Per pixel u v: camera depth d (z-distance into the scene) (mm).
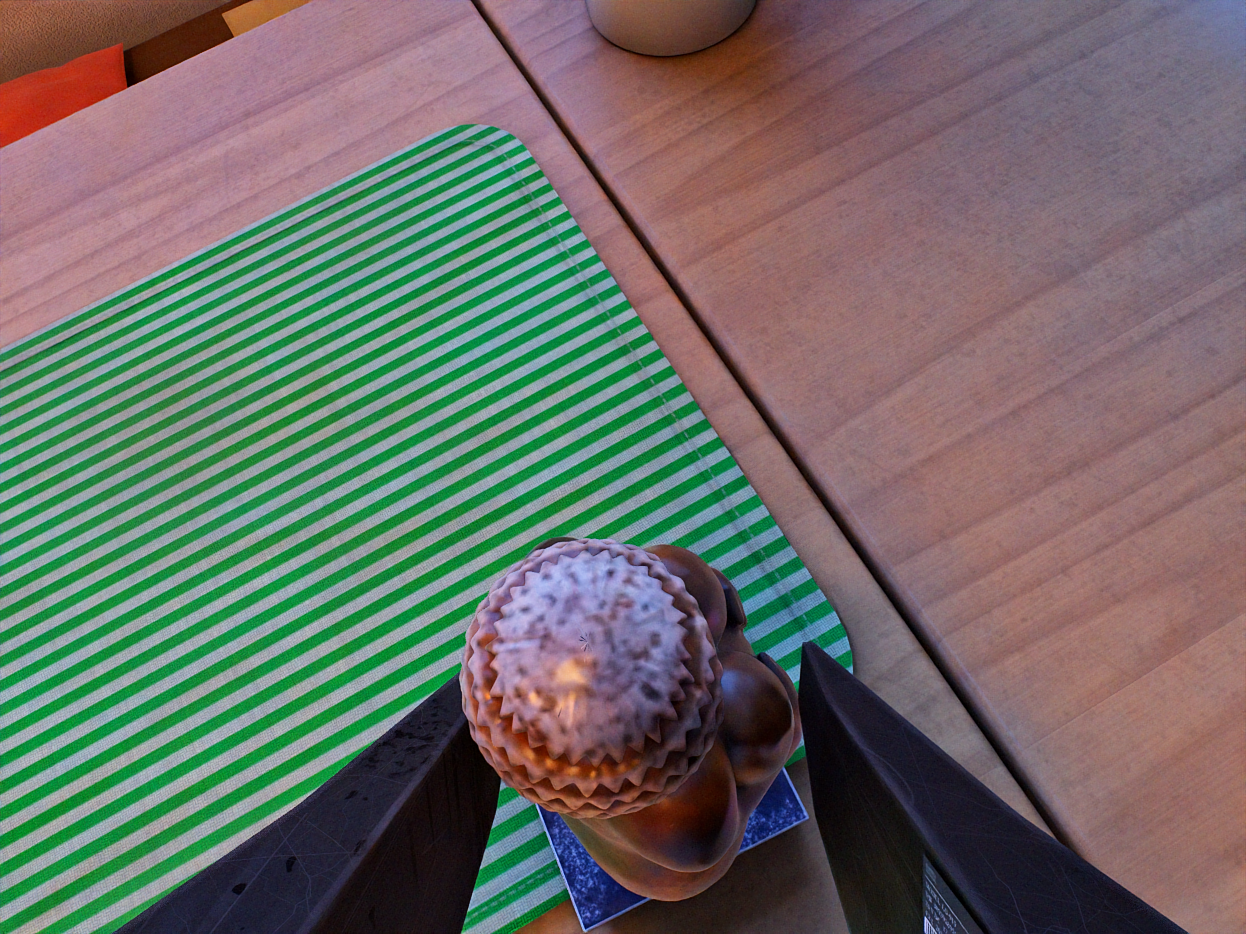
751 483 244
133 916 214
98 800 227
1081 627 219
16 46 755
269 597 243
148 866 219
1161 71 283
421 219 290
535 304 272
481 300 274
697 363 261
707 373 259
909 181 278
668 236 280
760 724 100
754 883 205
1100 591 222
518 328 269
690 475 243
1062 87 286
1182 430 236
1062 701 213
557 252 278
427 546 244
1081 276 258
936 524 233
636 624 74
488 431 256
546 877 207
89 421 273
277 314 281
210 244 296
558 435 253
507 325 270
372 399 265
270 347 277
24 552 258
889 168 281
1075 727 210
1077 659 216
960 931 61
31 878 221
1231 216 260
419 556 243
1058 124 280
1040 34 295
